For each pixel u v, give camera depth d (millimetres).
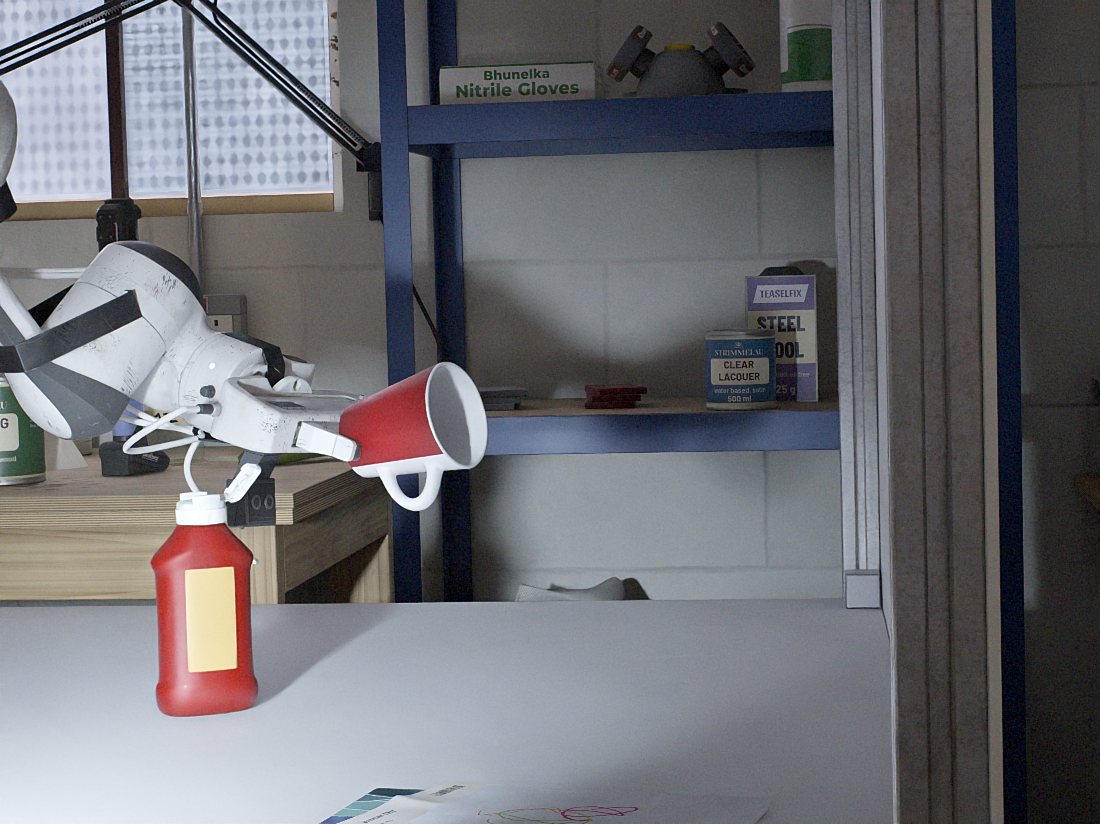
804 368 3084
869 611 2363
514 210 3336
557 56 3314
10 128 1838
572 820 1481
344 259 3372
